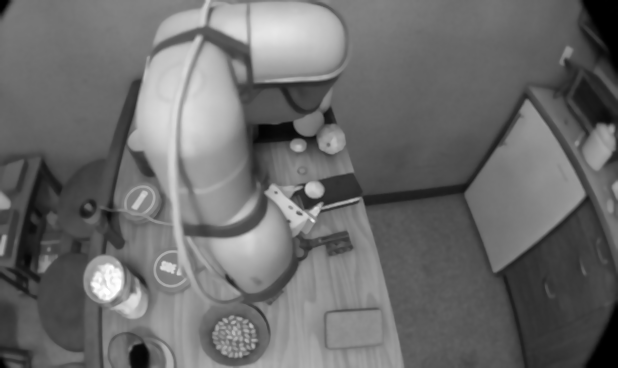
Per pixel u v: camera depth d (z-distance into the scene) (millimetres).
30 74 694
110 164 668
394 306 1410
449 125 1270
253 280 298
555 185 983
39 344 1088
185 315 501
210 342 465
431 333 1321
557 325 913
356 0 764
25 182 892
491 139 1395
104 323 469
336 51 244
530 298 1153
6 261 696
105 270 425
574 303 829
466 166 1573
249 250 267
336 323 486
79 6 588
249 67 224
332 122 782
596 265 727
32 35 585
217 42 200
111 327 467
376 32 863
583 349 691
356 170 1455
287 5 229
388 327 504
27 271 793
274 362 465
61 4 554
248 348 466
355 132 1239
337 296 538
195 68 186
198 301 518
